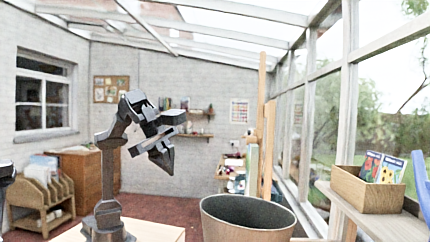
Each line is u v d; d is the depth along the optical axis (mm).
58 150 3103
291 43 2183
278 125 2992
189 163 3852
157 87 3820
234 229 527
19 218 2566
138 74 3840
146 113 537
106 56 3881
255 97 3654
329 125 5281
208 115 3753
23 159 2651
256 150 1102
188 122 3655
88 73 3918
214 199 713
